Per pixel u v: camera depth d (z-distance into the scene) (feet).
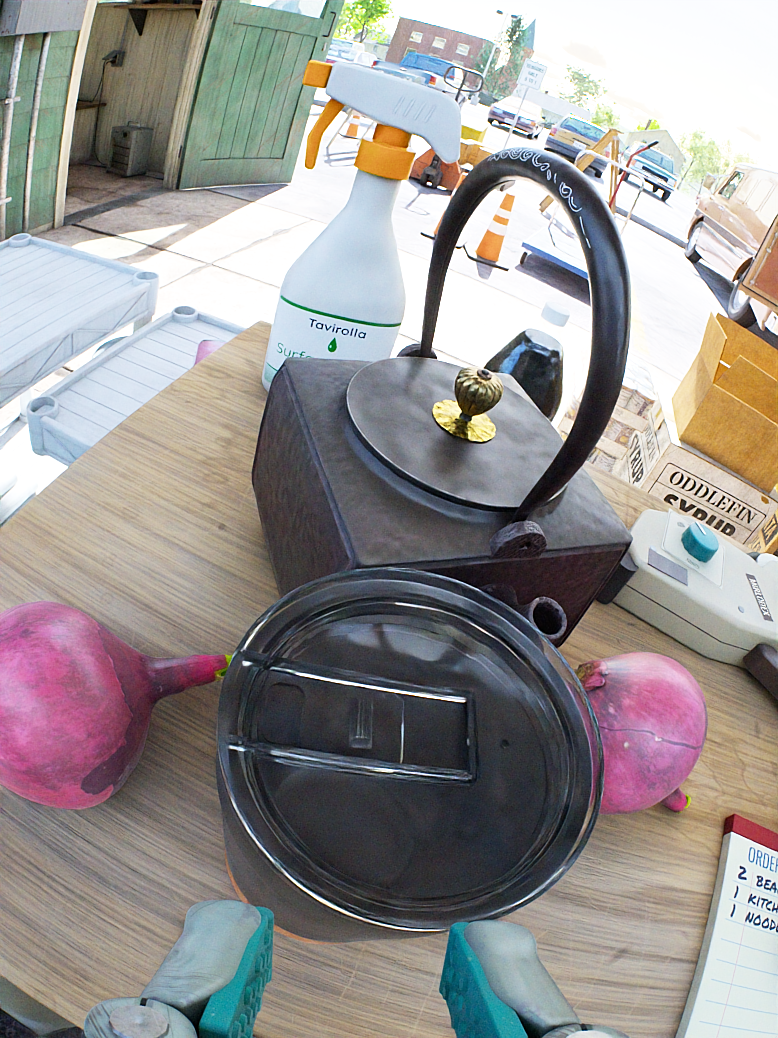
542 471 0.728
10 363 2.092
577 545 0.702
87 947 0.462
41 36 4.581
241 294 6.911
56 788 0.464
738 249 16.667
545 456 0.756
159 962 0.481
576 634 1.035
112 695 0.518
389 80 0.827
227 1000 0.165
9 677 0.455
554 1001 0.178
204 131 8.984
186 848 0.597
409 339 7.204
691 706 0.667
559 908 0.654
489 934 0.236
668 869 0.725
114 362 2.700
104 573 0.837
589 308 10.784
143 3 7.487
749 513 5.109
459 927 0.251
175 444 1.085
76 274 2.846
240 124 9.476
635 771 0.640
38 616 0.520
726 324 5.085
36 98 5.120
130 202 8.664
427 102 0.859
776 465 4.762
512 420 0.796
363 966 0.547
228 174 10.178
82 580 0.814
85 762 0.474
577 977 0.578
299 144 10.901
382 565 0.593
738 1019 0.508
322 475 0.673
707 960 0.589
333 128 20.908
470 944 0.232
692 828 0.787
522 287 10.308
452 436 0.722
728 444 4.855
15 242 2.923
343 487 0.647
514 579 0.700
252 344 1.421
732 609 1.024
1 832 0.517
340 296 1.096
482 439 0.733
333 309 1.111
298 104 10.032
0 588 0.750
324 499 0.663
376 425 0.692
